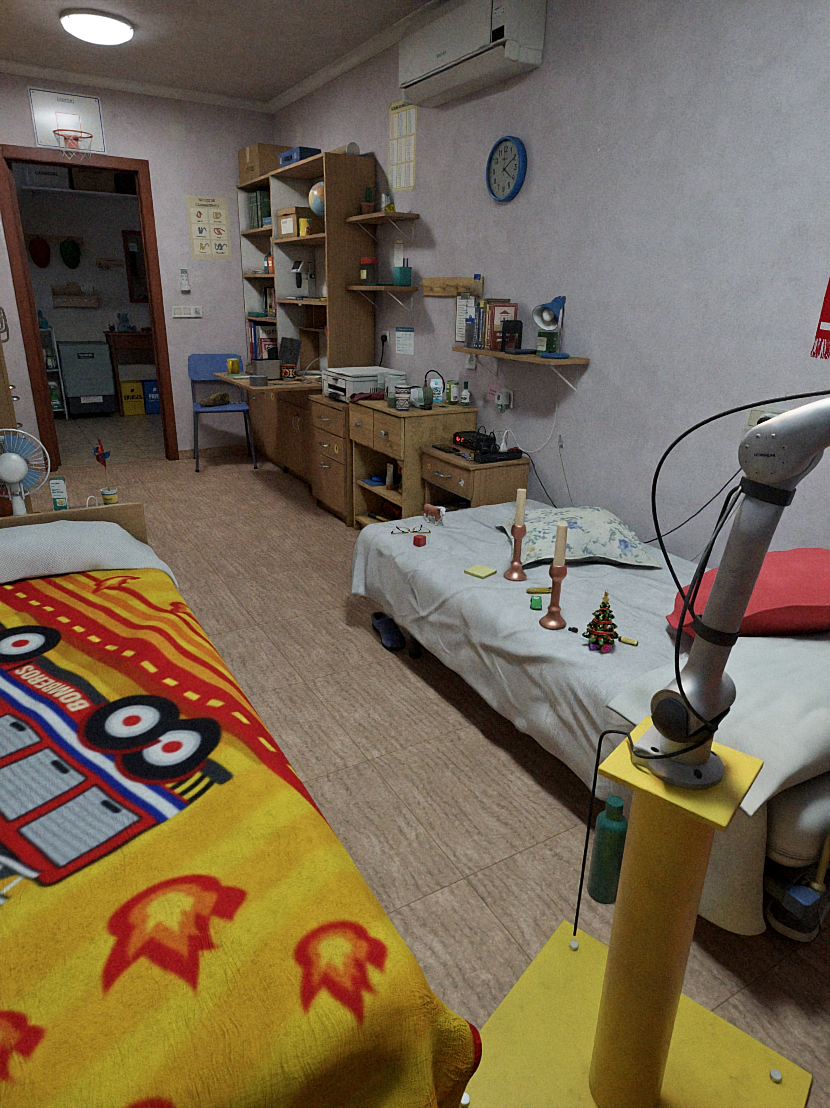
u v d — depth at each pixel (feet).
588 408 9.357
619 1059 3.658
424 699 7.749
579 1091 3.946
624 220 8.355
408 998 2.783
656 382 8.326
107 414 24.377
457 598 7.070
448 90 10.272
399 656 8.650
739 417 7.464
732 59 6.924
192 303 17.229
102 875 3.191
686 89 7.398
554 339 9.322
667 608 6.634
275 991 2.691
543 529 7.725
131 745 4.141
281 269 15.571
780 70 6.549
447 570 7.483
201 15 11.381
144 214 16.095
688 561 7.898
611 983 3.598
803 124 6.448
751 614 5.204
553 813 6.092
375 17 11.284
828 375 6.604
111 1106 2.337
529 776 6.551
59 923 2.951
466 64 9.520
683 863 3.149
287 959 2.779
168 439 17.924
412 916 5.063
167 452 18.181
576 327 9.310
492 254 10.574
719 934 4.979
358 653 8.701
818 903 4.226
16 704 4.519
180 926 2.979
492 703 6.741
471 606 6.873
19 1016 2.598
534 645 6.101
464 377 11.719
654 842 3.167
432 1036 2.899
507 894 5.264
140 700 4.588
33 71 14.313
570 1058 4.112
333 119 14.245
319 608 9.907
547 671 5.936
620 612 6.415
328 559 11.715
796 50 6.403
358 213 13.150
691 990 4.575
